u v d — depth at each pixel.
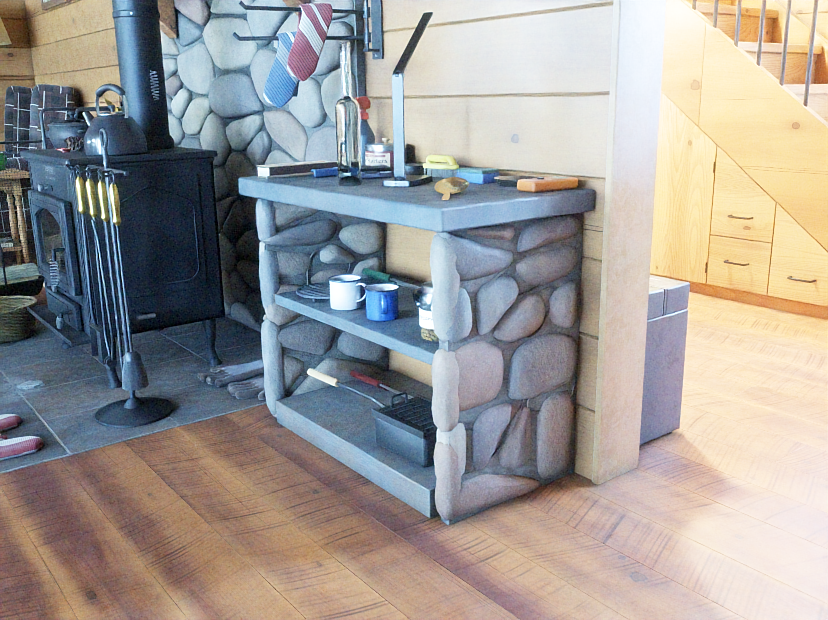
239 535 1.776
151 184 2.632
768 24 4.168
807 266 3.347
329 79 2.519
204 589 1.582
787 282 3.428
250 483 2.015
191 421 2.399
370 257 2.508
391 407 2.059
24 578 1.629
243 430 2.338
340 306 2.106
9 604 1.545
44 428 2.365
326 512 1.868
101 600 1.553
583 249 1.891
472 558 1.671
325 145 2.614
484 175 1.969
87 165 2.497
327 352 2.481
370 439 2.090
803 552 1.669
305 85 2.651
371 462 1.994
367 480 2.019
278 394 2.387
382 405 2.130
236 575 1.627
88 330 2.666
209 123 3.285
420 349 1.782
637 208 1.852
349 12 2.309
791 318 3.373
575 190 1.806
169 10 3.348
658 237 3.910
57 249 2.598
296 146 2.779
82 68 4.706
